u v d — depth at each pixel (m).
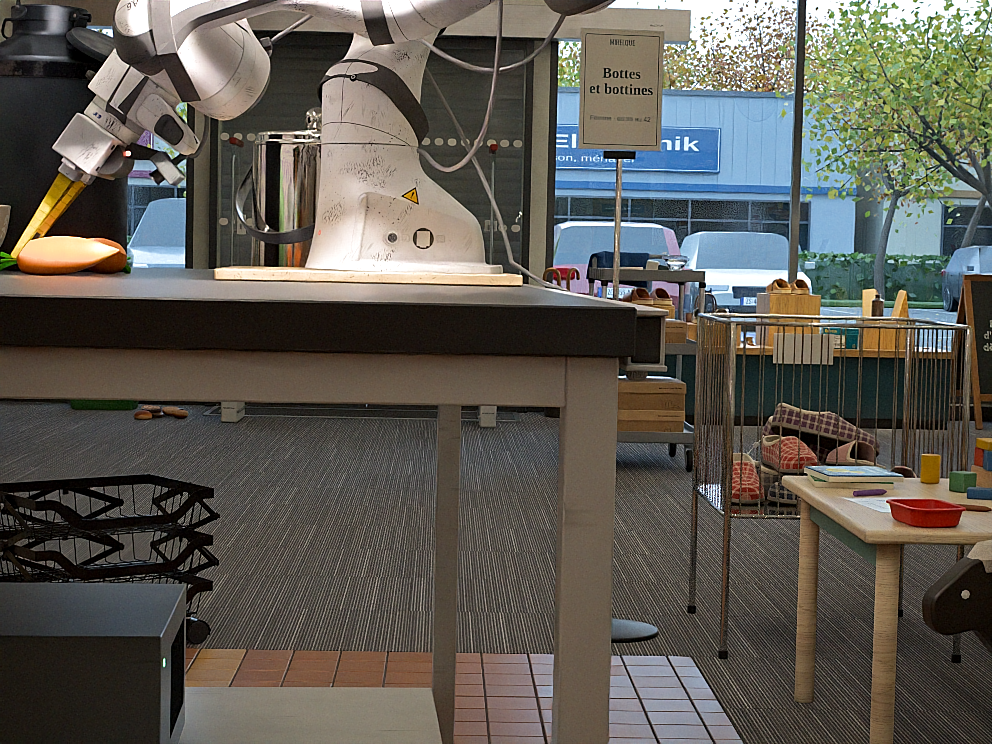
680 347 8.089
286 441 9.093
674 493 7.427
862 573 5.618
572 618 1.289
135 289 1.451
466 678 4.109
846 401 10.498
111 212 2.343
